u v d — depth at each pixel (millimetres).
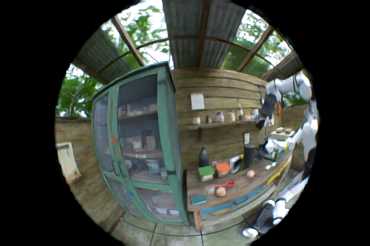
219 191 350
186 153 934
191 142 931
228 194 344
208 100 926
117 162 401
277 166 329
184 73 913
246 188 329
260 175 376
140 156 453
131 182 406
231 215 390
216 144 931
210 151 937
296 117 464
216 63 927
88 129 421
